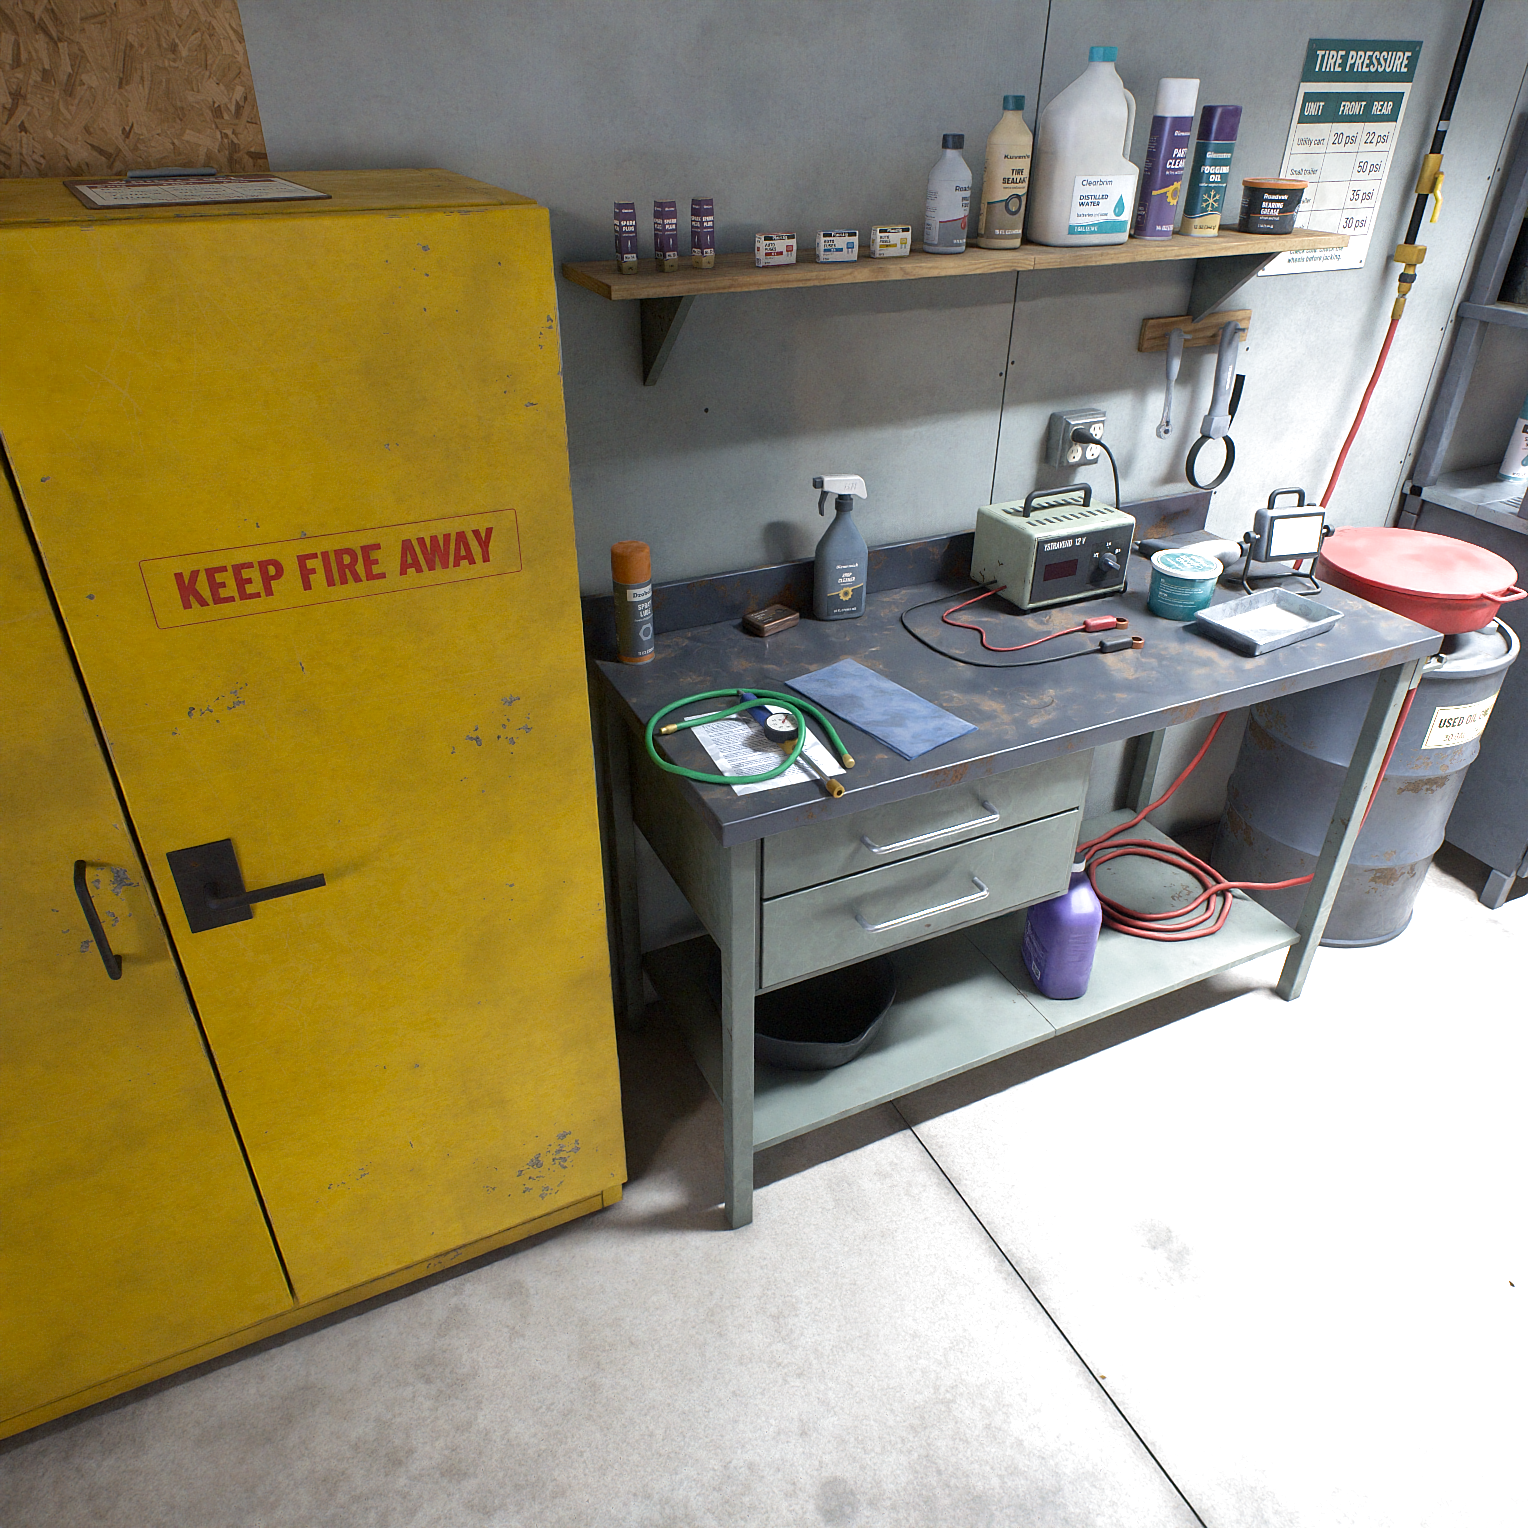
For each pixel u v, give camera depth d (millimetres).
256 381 1118
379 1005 1548
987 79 1826
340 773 1358
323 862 1406
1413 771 2422
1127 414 2287
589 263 1673
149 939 1354
